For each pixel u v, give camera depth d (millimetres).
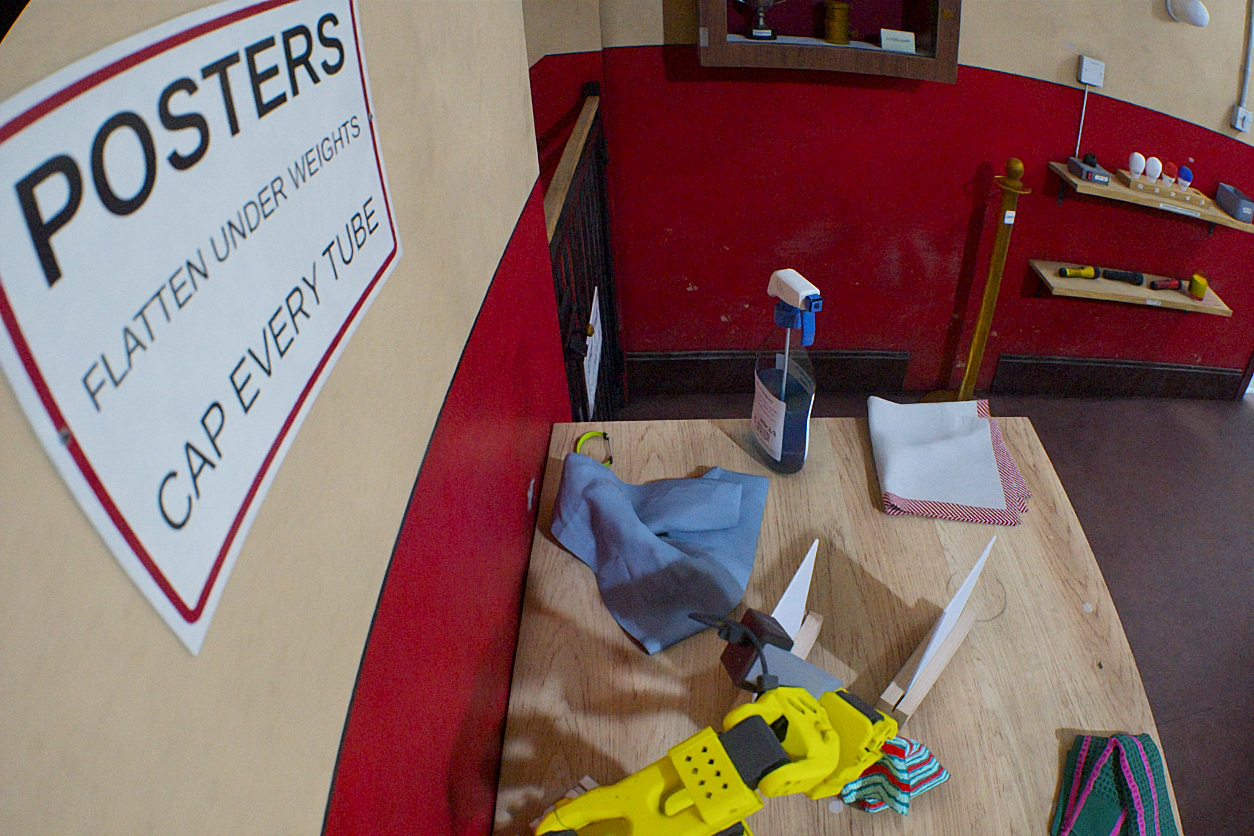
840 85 1693
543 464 918
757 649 415
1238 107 1444
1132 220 1868
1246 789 1166
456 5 483
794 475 888
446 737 487
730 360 2336
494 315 672
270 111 246
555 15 1531
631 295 2192
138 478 183
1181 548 1799
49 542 139
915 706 611
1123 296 1870
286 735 268
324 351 324
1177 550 1796
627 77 1704
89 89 131
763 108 1757
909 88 1677
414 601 449
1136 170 1643
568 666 702
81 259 147
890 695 623
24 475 130
